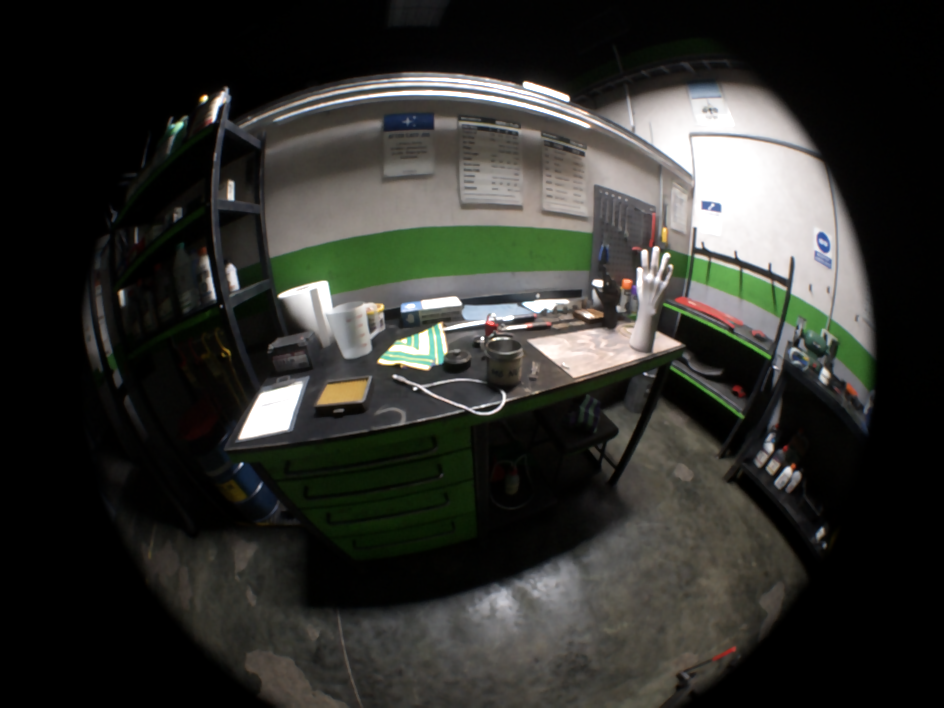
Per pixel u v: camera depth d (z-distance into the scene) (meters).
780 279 0.682
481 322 0.858
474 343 0.731
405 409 0.479
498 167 0.843
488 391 0.529
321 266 0.808
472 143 0.763
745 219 0.833
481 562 0.853
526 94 0.657
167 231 0.219
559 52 1.440
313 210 0.696
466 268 1.018
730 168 0.738
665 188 1.124
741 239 0.939
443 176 0.806
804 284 0.474
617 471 1.086
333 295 0.876
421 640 0.509
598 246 1.149
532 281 1.147
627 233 1.159
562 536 0.934
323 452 0.409
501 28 1.554
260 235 0.619
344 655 0.361
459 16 1.178
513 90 0.635
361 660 0.363
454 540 0.805
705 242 1.283
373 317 0.827
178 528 0.436
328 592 0.624
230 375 0.805
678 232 1.333
